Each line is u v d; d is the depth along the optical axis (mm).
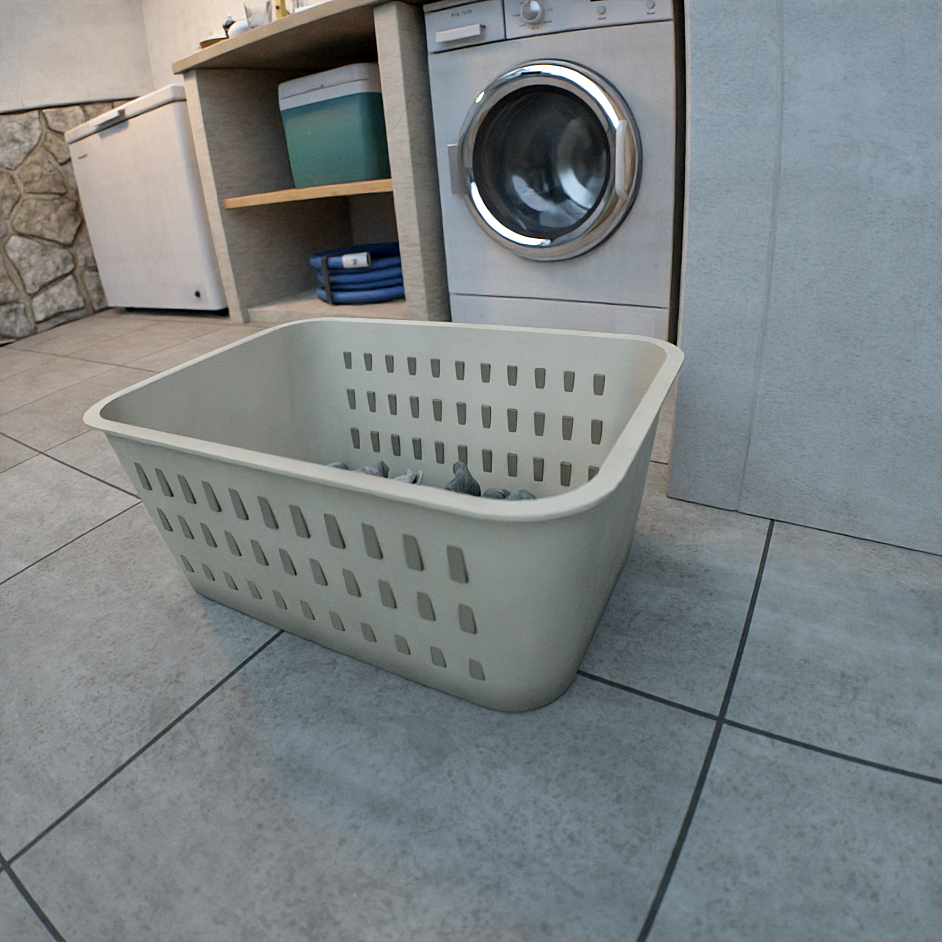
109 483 996
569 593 434
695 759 455
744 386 688
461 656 491
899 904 311
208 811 443
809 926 317
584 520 397
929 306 535
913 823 363
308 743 503
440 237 1561
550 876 383
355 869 397
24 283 2302
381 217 2270
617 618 615
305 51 1645
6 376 1791
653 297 1298
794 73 506
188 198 1915
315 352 880
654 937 333
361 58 1869
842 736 449
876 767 416
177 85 1736
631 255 1281
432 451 854
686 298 679
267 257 2040
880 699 475
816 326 612
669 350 615
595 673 552
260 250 2007
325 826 430
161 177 1943
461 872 391
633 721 498
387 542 448
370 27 1451
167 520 620
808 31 478
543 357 720
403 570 459
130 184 2056
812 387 643
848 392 622
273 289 2095
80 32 2190
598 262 1329
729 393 702
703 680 529
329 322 857
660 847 392
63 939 332
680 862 379
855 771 417
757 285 628
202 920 359
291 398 878
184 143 1824
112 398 632
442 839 416
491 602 431
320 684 566
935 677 482
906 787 392
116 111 1863
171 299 2226
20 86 2052
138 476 597
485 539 395
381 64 1308
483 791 451
